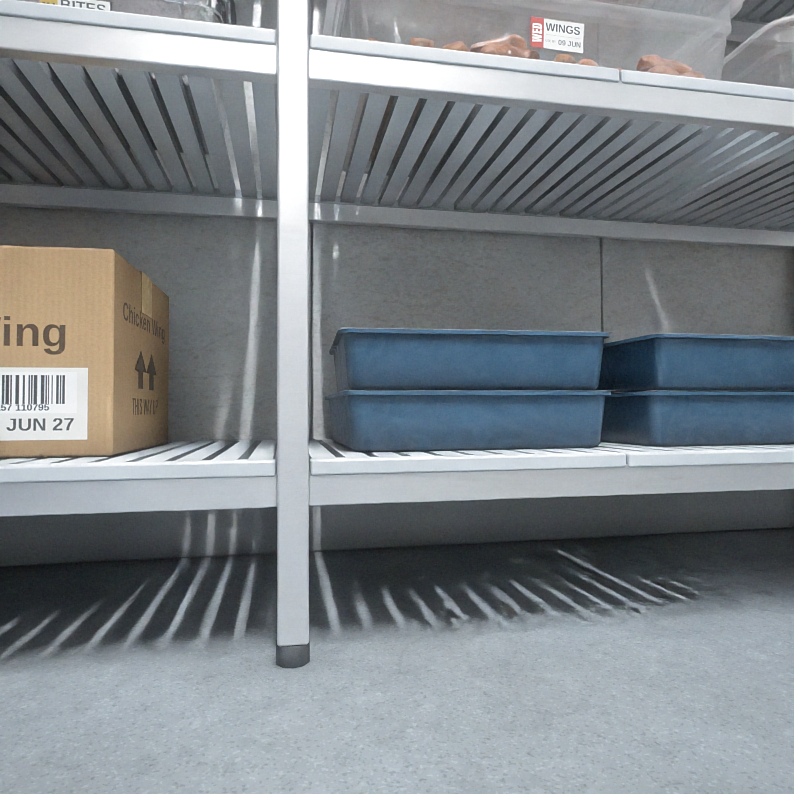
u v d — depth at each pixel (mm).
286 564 562
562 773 394
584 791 376
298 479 566
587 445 720
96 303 620
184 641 626
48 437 609
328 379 1047
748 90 677
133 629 662
